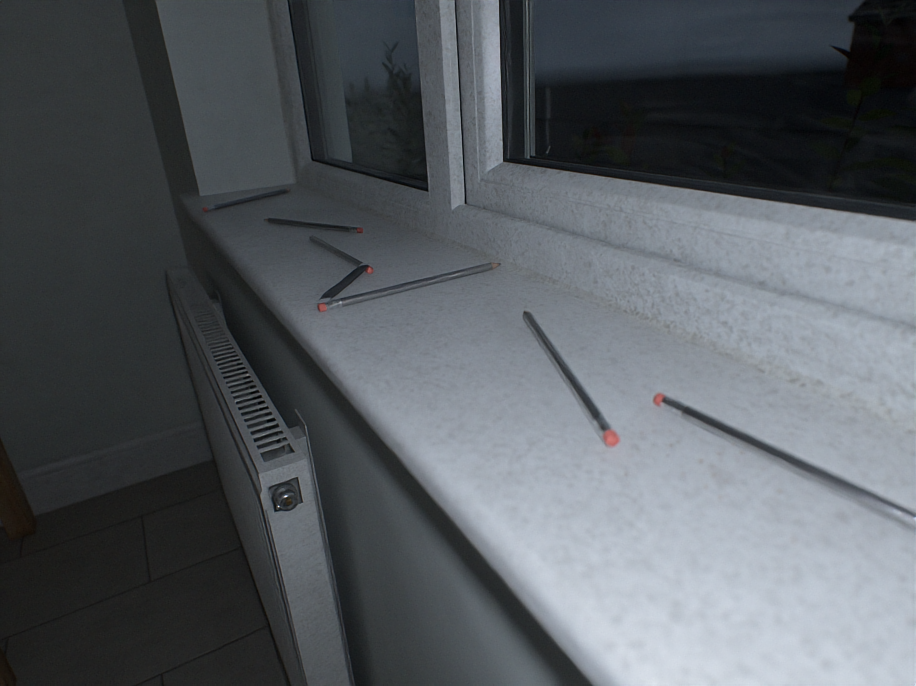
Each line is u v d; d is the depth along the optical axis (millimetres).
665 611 204
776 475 267
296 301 521
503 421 321
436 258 622
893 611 199
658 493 260
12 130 1471
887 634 191
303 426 744
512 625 335
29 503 1752
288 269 615
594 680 199
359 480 566
